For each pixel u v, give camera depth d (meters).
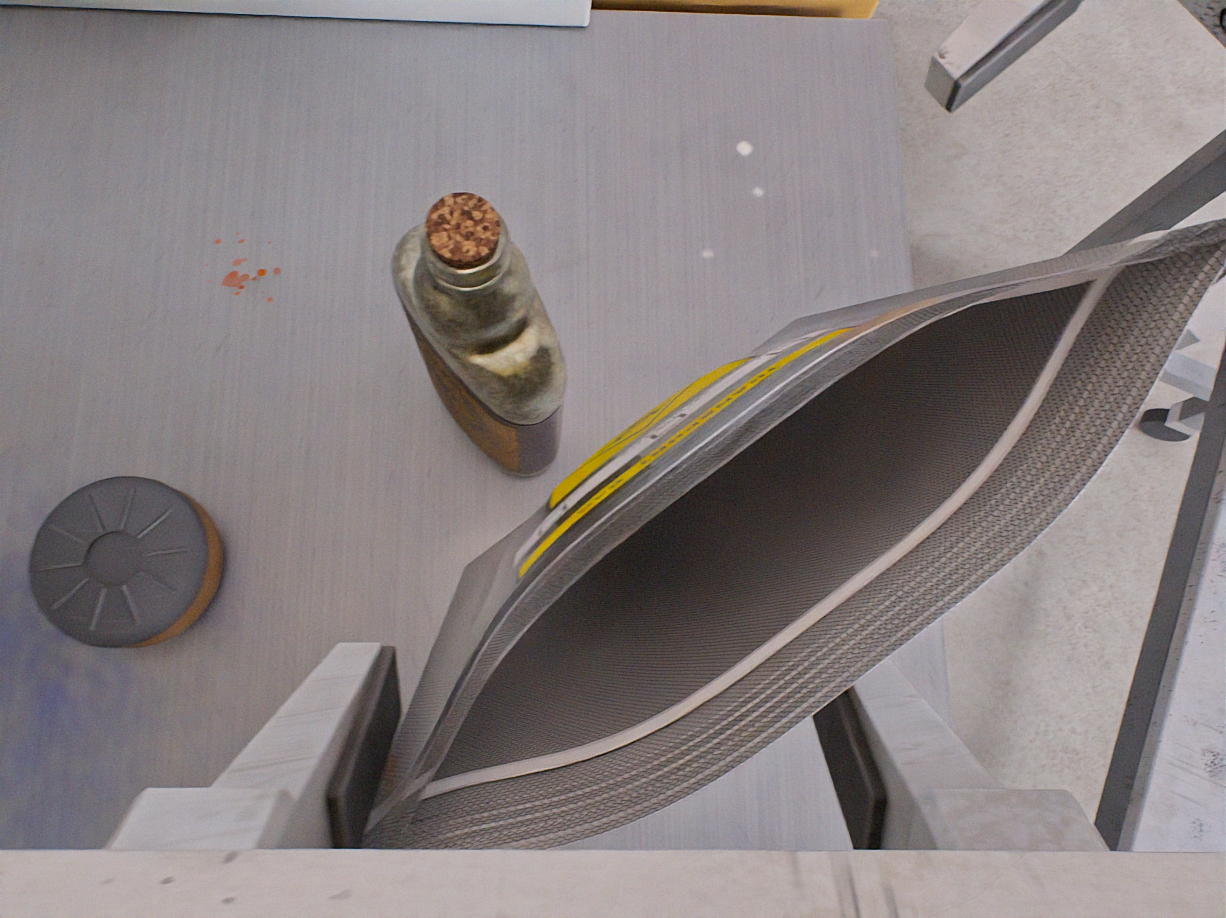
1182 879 0.074
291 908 0.071
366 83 0.497
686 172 0.498
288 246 0.474
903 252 0.497
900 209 0.502
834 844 0.429
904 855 0.076
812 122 0.510
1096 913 0.071
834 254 0.494
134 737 0.418
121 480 0.405
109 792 0.413
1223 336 1.497
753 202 0.497
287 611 0.435
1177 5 1.630
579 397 0.467
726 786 0.431
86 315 0.459
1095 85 1.583
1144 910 0.071
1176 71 1.600
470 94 0.499
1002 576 1.386
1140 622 1.385
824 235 0.496
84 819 0.410
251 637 0.431
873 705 0.119
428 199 0.485
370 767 0.122
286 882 0.073
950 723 0.445
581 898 0.072
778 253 0.491
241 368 0.458
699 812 0.428
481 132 0.495
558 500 0.200
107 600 0.392
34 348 0.453
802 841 0.428
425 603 0.440
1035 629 1.372
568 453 0.460
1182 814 0.611
